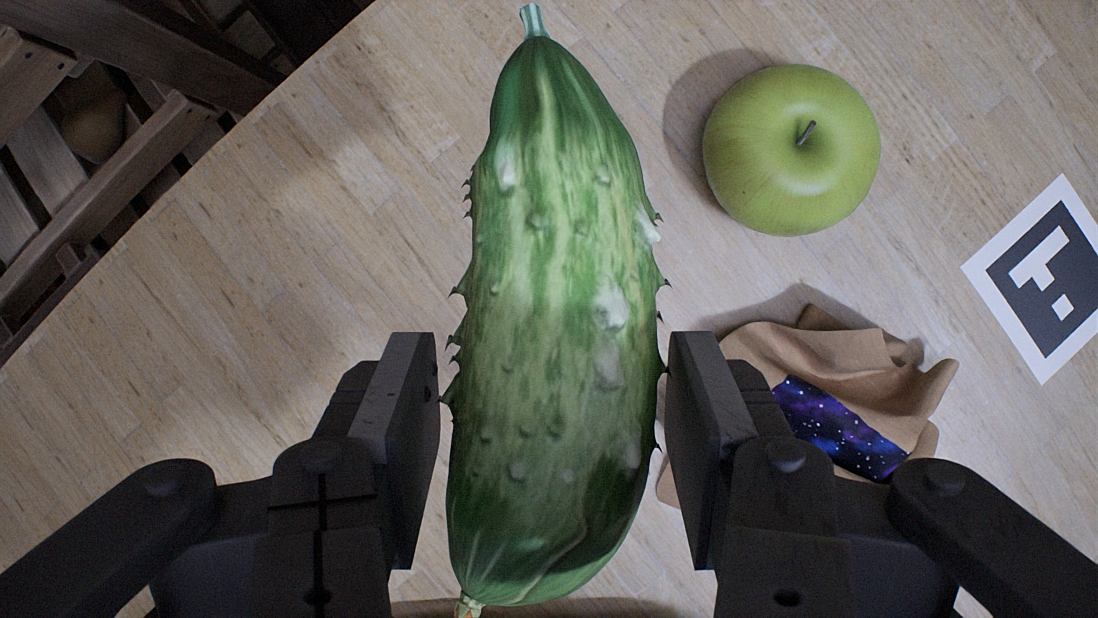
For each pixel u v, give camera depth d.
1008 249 0.384
